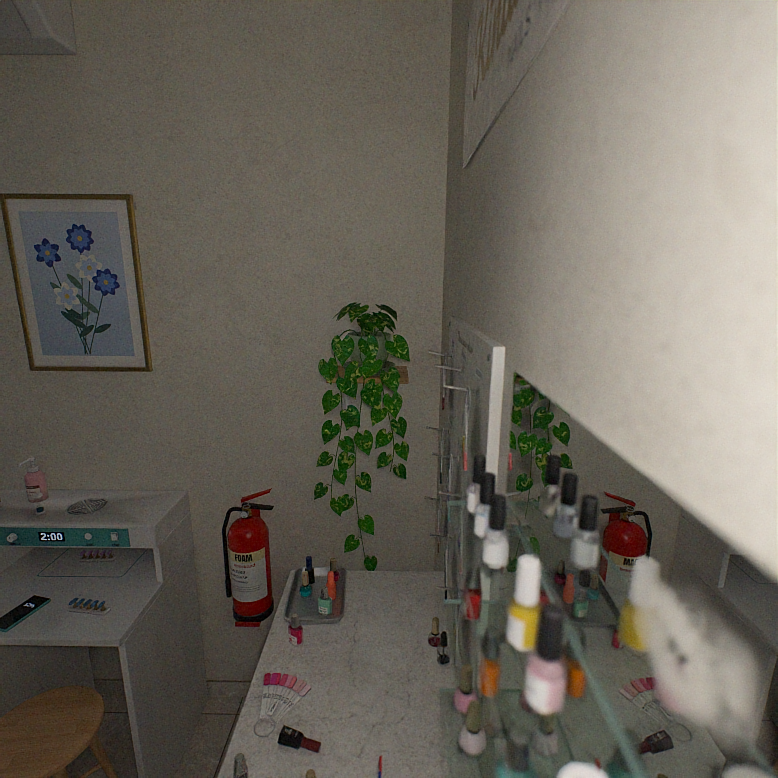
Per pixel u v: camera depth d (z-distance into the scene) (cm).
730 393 23.3
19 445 177.4
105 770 156.6
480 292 91.6
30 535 155.8
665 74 29.2
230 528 171.3
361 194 155.7
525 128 60.7
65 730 139.8
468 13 110.0
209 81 148.1
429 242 159.1
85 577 163.8
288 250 160.0
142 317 163.9
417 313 164.7
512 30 64.6
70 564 171.1
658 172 29.9
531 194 57.7
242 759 80.5
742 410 22.5
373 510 182.7
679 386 27.5
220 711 196.4
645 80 31.5
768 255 21.0
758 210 21.6
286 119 150.5
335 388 171.3
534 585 38.3
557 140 48.6
